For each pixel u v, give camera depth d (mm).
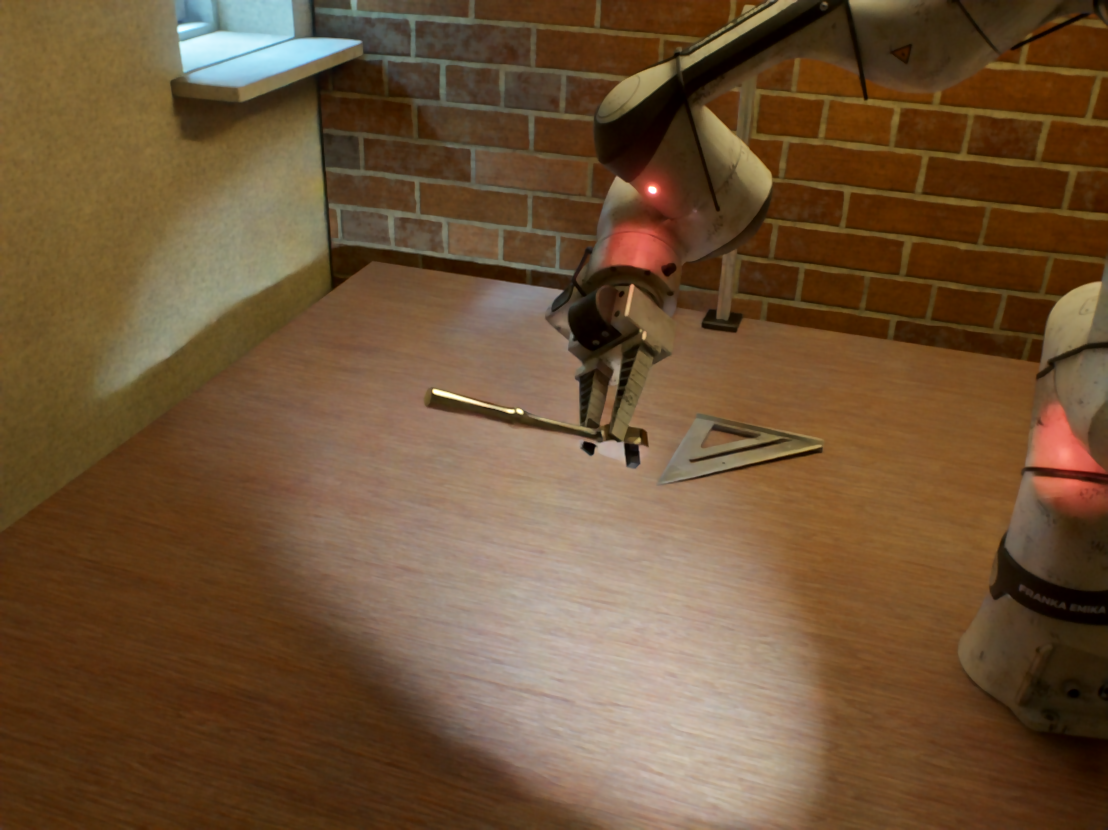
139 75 1597
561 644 1116
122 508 1310
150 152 1650
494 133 2027
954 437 1523
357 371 1650
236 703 1029
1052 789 965
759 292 2016
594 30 1887
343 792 939
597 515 1326
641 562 1244
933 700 1060
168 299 1756
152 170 1662
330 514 1311
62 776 946
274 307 2087
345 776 955
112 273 1612
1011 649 1043
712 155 948
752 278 2007
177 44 1670
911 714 1042
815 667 1097
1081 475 976
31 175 1423
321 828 905
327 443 1459
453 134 2052
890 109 1804
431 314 1847
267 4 1979
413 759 975
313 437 1472
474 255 2155
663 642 1124
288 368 1652
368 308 1862
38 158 1430
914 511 1354
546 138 2002
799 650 1119
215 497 1337
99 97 1523
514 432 1500
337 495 1348
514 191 2068
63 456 1574
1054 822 933
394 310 1858
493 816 921
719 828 917
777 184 1915
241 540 1259
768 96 1852
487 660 1092
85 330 1575
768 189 983
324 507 1324
